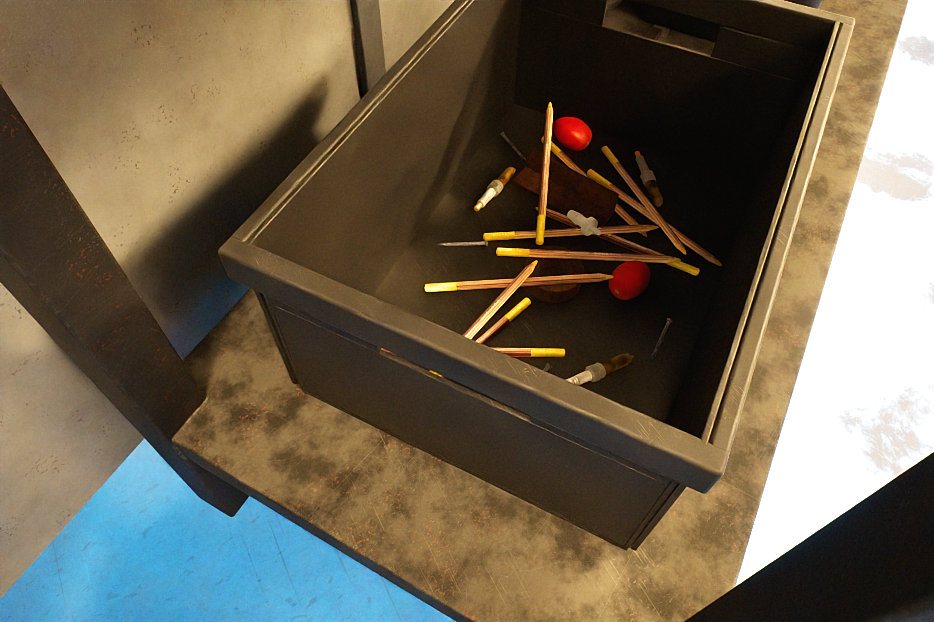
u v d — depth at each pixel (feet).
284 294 1.355
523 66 2.448
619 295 2.001
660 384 1.884
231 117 1.979
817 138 1.572
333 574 2.238
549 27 2.281
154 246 1.913
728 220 2.253
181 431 1.828
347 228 1.733
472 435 1.548
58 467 1.931
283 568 2.248
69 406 1.872
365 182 1.726
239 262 1.344
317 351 1.607
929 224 3.195
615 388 1.875
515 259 2.144
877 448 2.522
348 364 1.577
